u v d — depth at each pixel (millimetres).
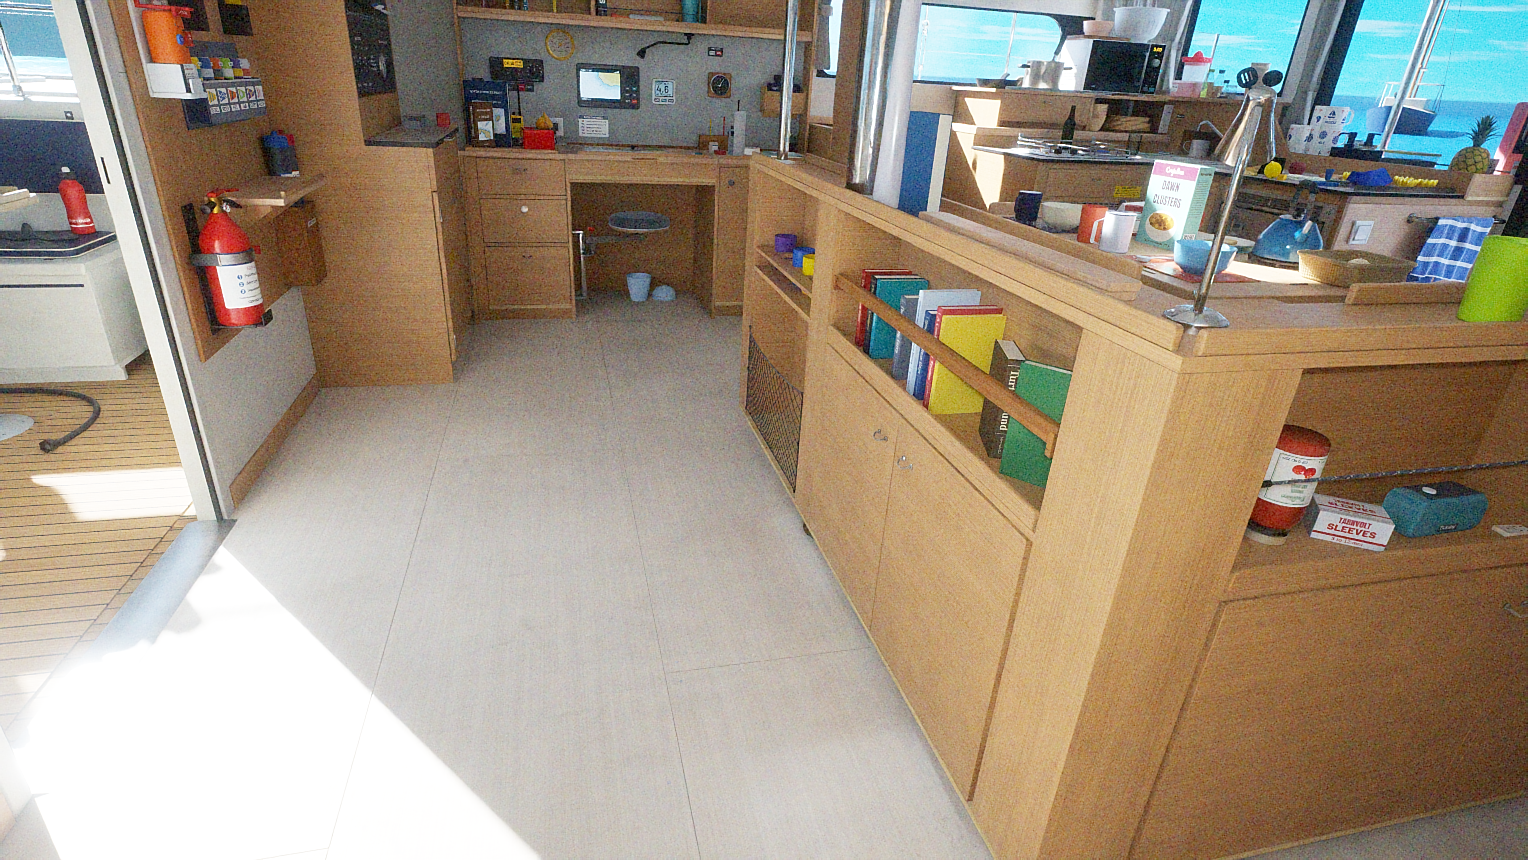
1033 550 1085
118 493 2179
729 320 4064
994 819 1228
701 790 1382
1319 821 1271
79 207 2932
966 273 1548
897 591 1551
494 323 3804
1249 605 998
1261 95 834
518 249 3700
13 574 1826
